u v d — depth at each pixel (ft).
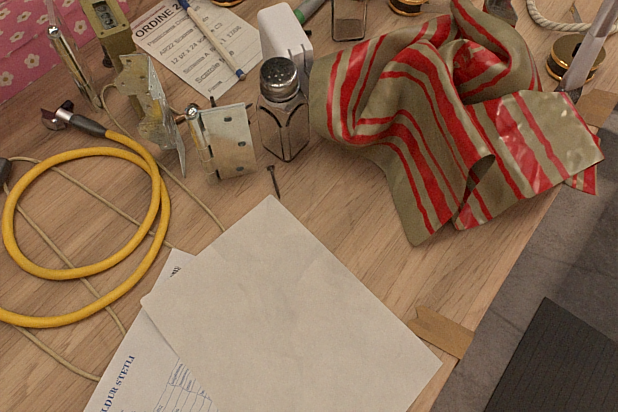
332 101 1.490
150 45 1.942
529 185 1.462
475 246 1.525
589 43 1.554
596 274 4.672
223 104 1.808
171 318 1.417
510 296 4.573
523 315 4.490
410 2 1.955
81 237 1.558
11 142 1.731
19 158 1.689
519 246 1.524
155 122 1.606
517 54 1.478
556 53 1.802
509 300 4.555
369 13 2.023
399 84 1.461
